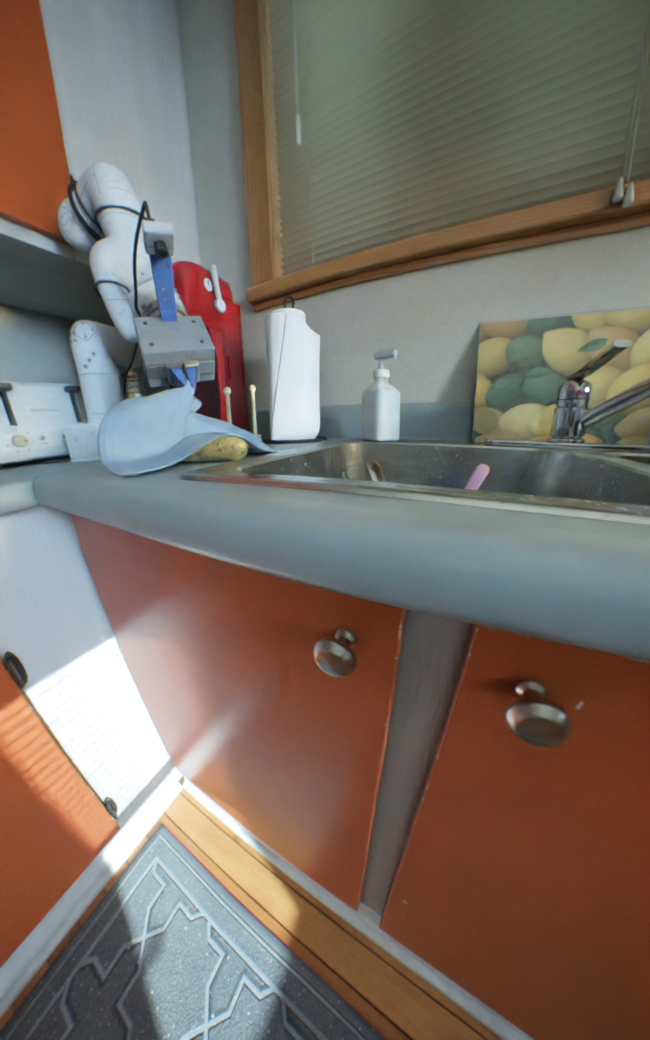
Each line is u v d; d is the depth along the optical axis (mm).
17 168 371
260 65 489
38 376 723
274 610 206
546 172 391
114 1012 317
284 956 373
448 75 399
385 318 575
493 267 456
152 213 592
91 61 426
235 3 466
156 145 564
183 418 368
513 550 88
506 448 423
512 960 221
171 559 257
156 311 379
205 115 593
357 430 673
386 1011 322
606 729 117
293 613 198
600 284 393
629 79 311
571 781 134
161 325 371
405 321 559
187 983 345
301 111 511
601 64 318
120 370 934
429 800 197
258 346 744
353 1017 317
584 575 76
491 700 144
